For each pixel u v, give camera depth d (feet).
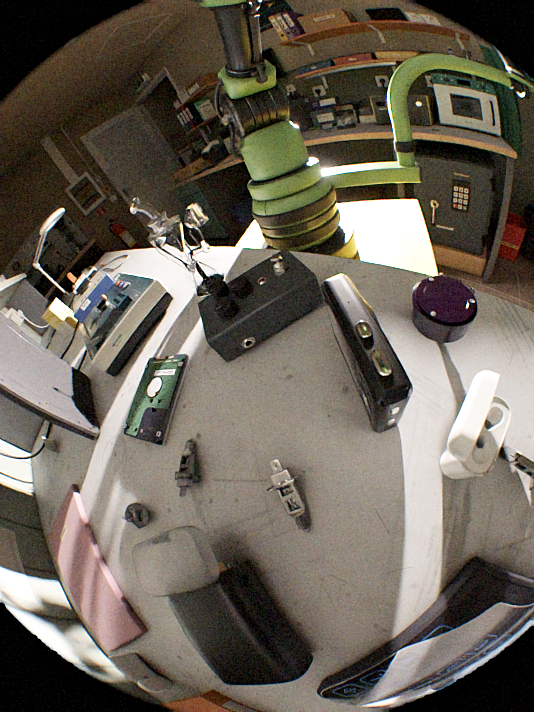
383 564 0.305
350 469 0.440
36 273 5.274
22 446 0.977
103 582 0.379
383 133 2.060
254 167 0.833
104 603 0.322
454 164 1.991
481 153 1.922
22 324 2.454
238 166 5.826
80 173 5.042
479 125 1.416
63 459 0.820
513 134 1.333
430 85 1.692
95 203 5.966
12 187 2.903
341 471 0.444
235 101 0.555
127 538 0.497
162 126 6.417
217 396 0.670
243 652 0.174
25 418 1.002
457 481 0.335
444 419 0.412
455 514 0.301
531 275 2.595
